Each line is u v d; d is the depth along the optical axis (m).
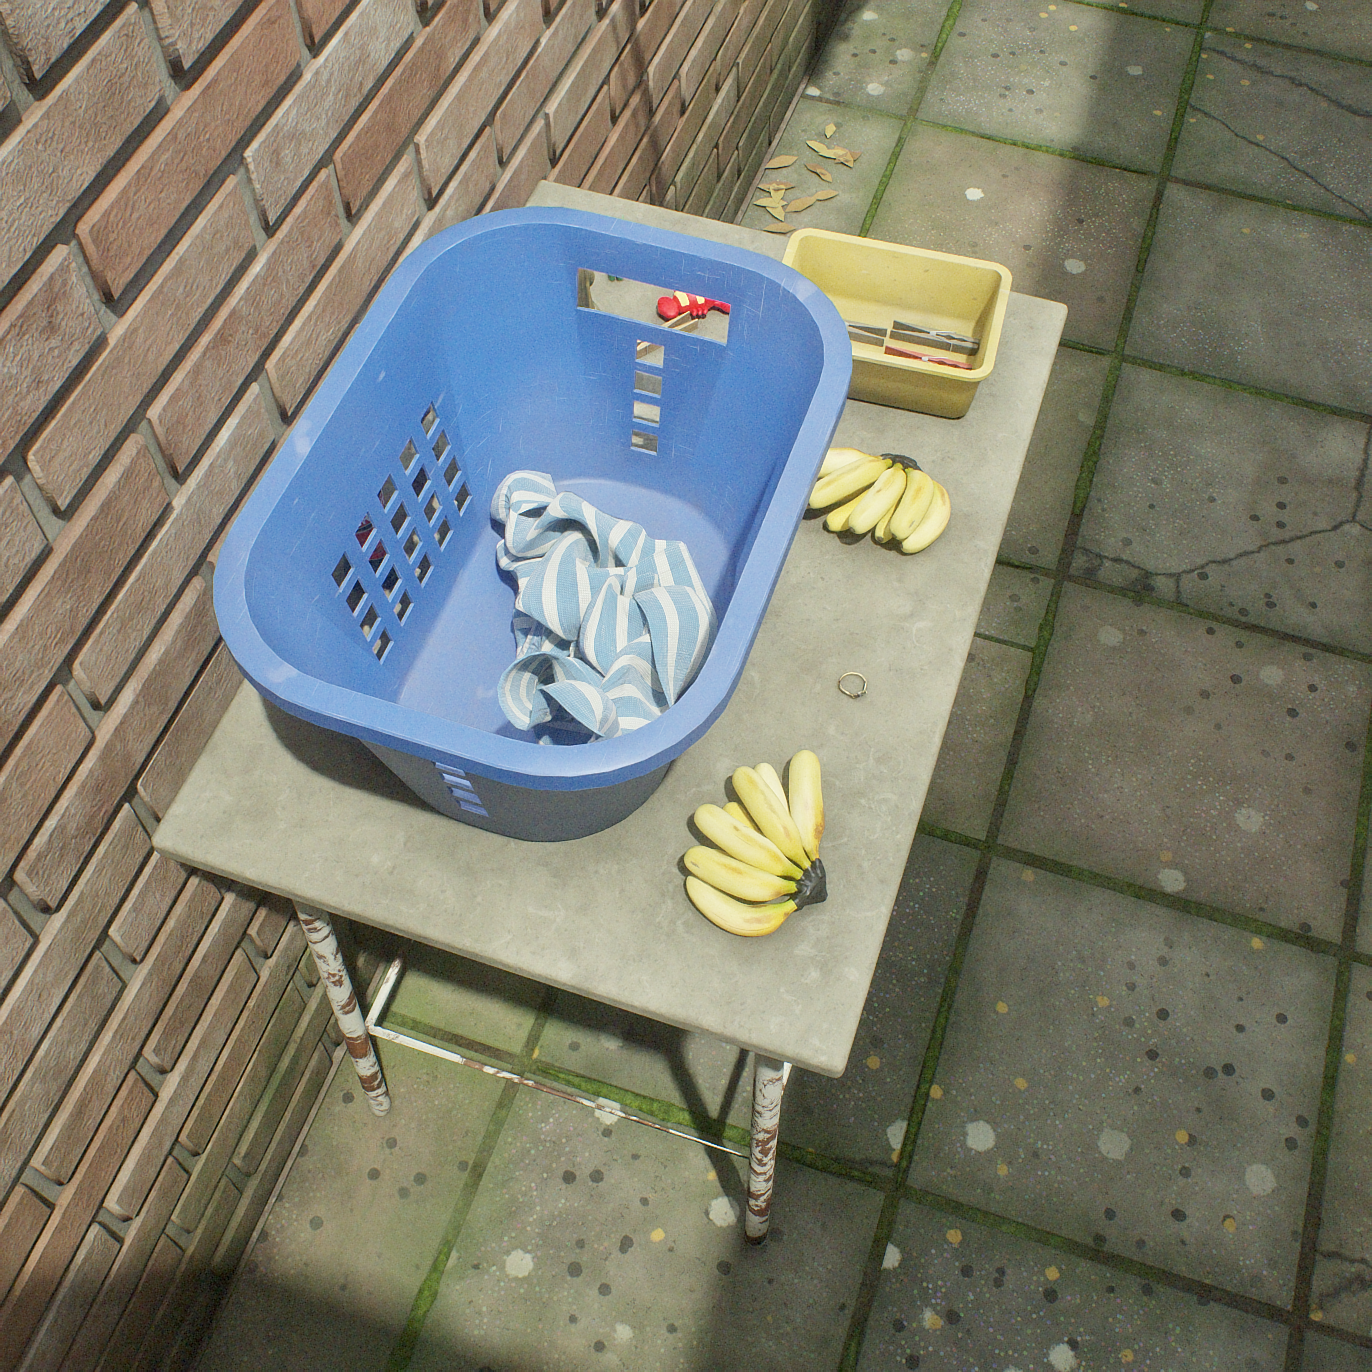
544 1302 1.484
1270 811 1.776
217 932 1.234
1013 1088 1.600
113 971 1.089
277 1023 1.422
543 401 1.142
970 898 1.716
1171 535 1.989
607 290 1.310
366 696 0.844
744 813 1.028
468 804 1.042
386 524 1.034
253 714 1.083
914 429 1.229
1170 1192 1.543
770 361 1.054
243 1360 1.452
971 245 2.274
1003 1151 1.565
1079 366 2.147
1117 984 1.661
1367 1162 1.560
